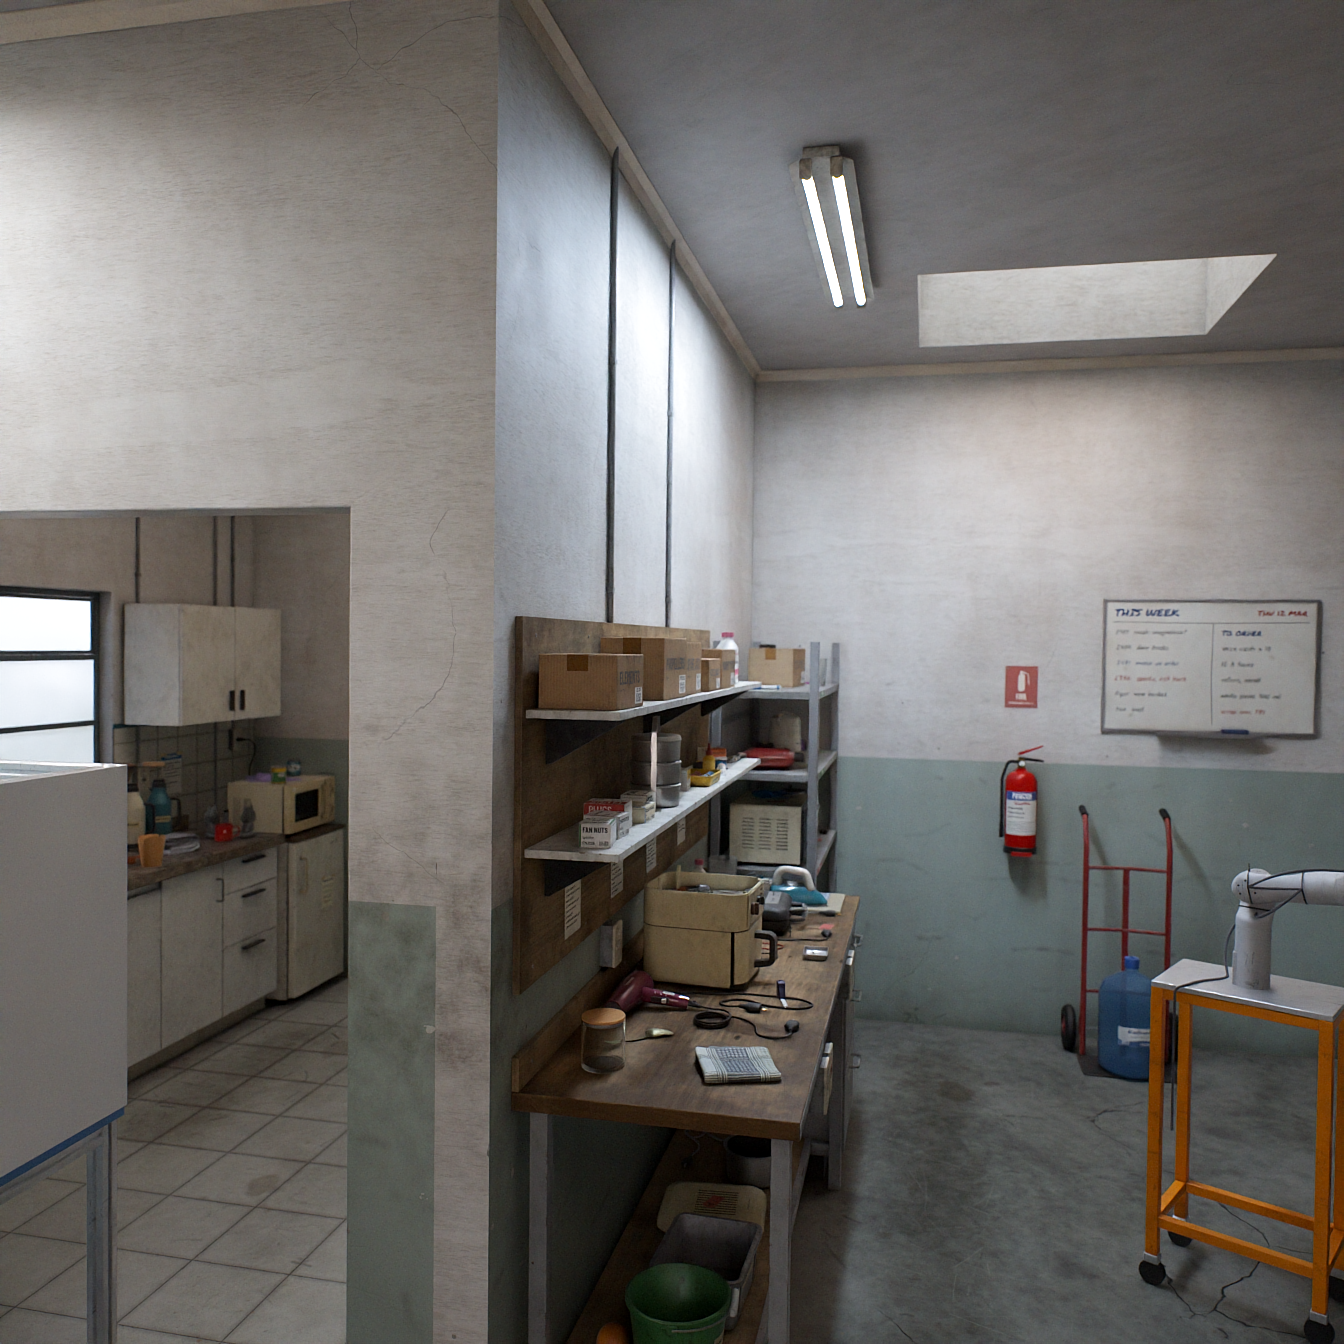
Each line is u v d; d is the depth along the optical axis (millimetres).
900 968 5454
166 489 2401
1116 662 5195
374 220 2282
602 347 2955
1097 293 4863
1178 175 3177
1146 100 2746
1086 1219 3598
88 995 2178
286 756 6161
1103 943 5246
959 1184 3822
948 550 5363
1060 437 5241
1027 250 3792
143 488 2413
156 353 2399
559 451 2625
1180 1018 3430
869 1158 4008
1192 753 5143
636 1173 3468
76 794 2138
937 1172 3908
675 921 3120
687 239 3728
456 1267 2290
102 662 5132
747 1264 2778
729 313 4556
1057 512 5251
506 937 2344
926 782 5408
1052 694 5273
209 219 2365
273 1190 3722
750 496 5459
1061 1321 3051
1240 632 5077
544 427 2520
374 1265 2331
